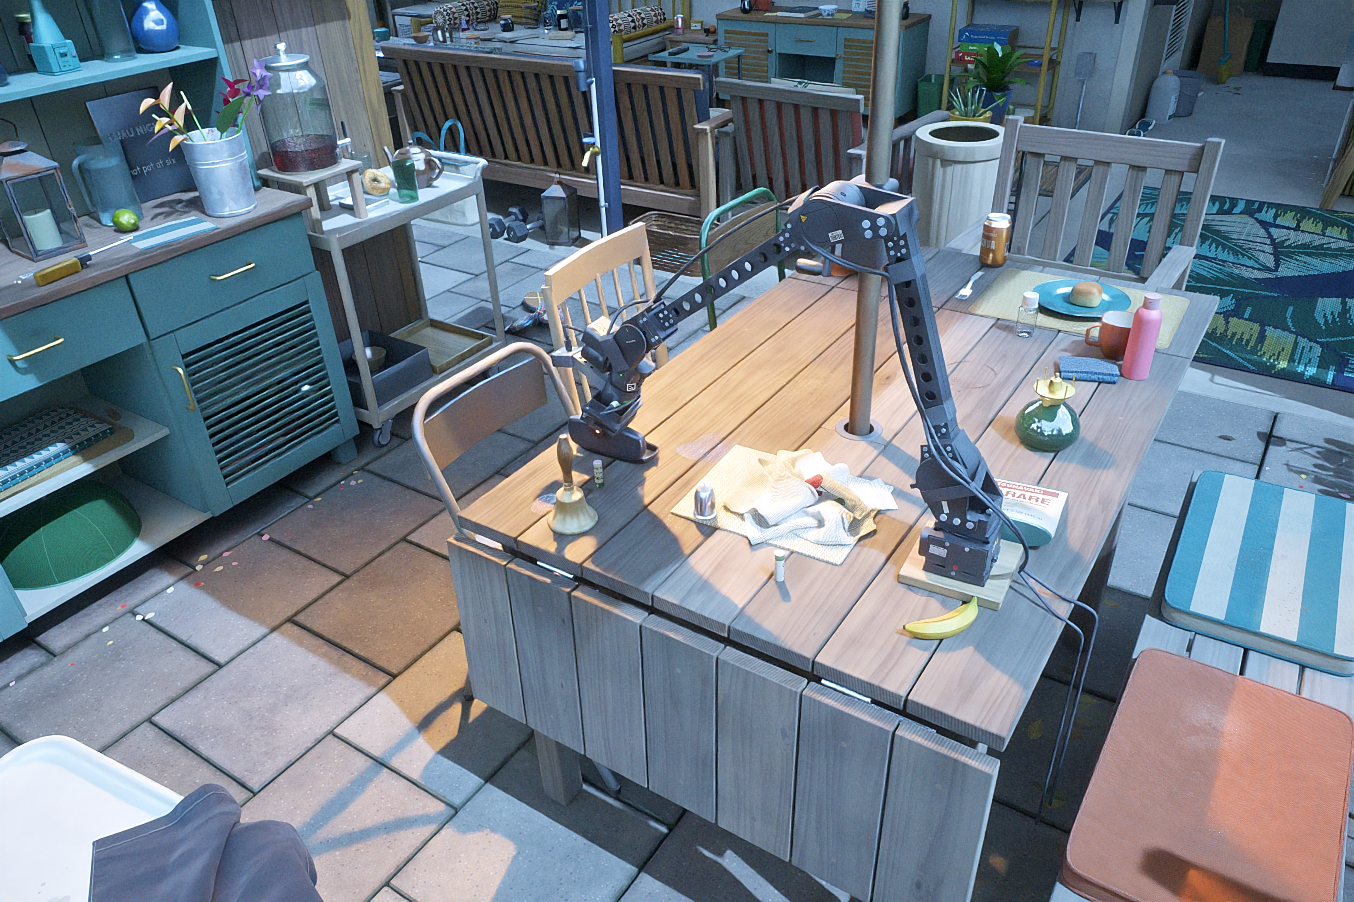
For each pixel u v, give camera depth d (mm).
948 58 5908
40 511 2568
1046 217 4848
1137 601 2487
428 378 3392
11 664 2463
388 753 2172
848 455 1745
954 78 6186
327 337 2950
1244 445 3068
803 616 1397
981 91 3819
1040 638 1340
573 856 1935
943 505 1383
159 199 2791
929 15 6127
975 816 1242
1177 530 2003
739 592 1446
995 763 1209
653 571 1495
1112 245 2874
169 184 2813
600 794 2057
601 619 1496
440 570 2709
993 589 1401
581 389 3552
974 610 1361
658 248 4404
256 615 2581
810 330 2178
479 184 3262
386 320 3720
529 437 3285
